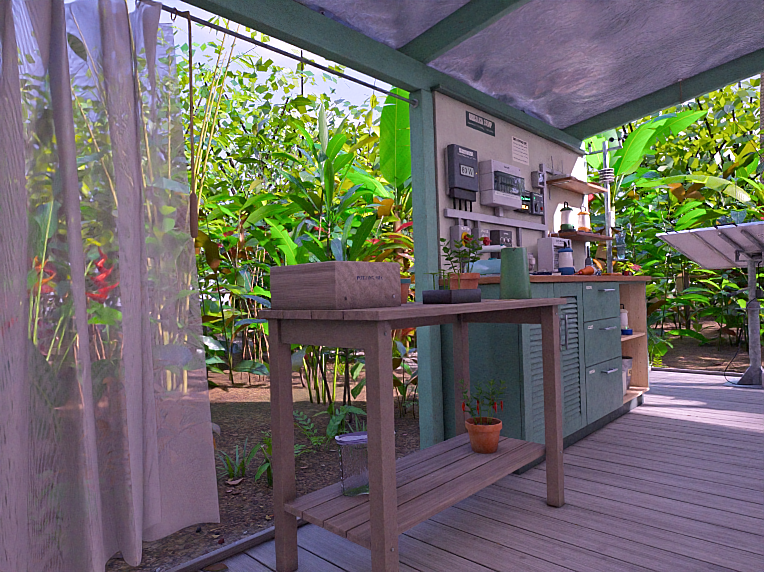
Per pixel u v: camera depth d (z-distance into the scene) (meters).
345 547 1.677
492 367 2.334
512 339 2.262
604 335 2.938
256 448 2.829
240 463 2.884
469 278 2.072
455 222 2.615
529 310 2.006
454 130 2.652
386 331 1.254
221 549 1.625
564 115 3.740
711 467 2.278
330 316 1.322
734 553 1.544
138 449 1.404
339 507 1.473
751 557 1.516
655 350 6.376
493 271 2.354
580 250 3.790
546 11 2.430
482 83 3.049
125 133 1.440
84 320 1.456
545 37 2.621
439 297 1.599
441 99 2.578
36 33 1.321
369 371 1.254
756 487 2.034
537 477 2.242
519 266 1.922
